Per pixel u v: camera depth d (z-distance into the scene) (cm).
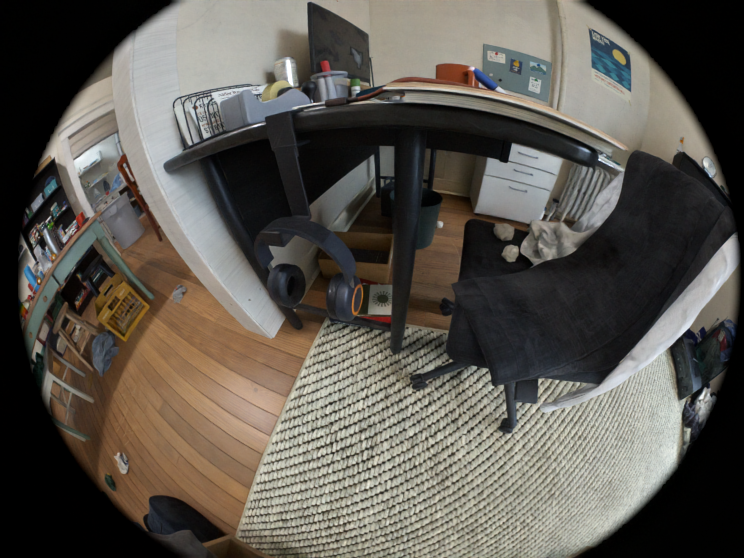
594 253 29.4
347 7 39.3
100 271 101.2
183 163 22.7
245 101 16.2
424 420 55.5
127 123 12.1
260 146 40.7
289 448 47.9
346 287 29.2
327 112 15.7
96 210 129.2
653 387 34.4
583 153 11.4
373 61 94.0
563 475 29.2
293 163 20.3
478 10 37.6
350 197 130.0
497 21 41.3
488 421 51.8
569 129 10.4
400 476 42.0
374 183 166.2
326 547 20.0
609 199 28.1
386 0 44.5
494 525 22.4
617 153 77.2
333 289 29.2
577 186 101.4
